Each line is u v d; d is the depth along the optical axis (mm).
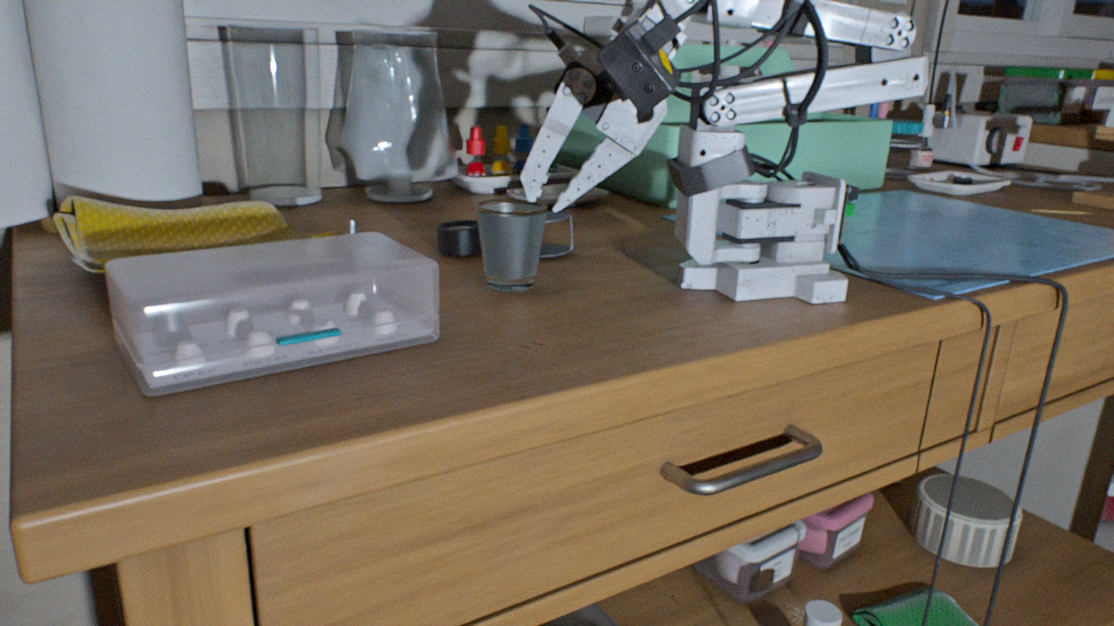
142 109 640
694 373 438
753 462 549
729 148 510
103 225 541
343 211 772
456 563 433
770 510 576
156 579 339
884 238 742
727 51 970
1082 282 658
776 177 609
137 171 649
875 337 521
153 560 336
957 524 1199
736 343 468
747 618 1077
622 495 488
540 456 444
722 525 555
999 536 1190
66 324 455
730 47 971
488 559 445
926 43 1387
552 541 467
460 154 980
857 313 530
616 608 1086
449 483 415
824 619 923
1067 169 1327
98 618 903
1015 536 1210
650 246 685
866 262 654
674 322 499
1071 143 1316
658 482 503
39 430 336
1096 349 797
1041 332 724
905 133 1088
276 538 371
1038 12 1795
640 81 431
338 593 398
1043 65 1603
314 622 395
